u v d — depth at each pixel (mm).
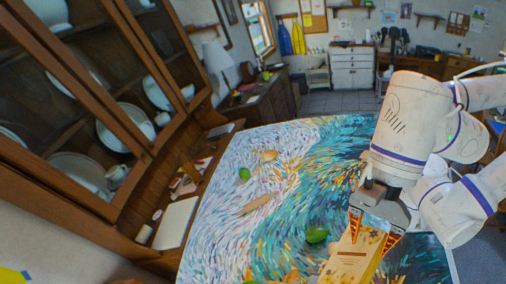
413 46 2520
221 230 809
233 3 1018
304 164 983
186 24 689
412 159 274
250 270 753
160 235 797
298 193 905
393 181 300
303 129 1115
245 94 1442
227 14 993
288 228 832
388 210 363
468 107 363
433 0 1778
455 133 271
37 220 294
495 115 1684
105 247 566
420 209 663
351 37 2302
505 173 492
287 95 2041
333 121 1161
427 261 822
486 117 1649
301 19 1882
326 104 2809
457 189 561
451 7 1858
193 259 747
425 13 1972
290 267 771
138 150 532
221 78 1242
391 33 1876
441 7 1870
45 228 322
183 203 881
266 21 1674
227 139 1124
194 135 1101
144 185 764
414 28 2212
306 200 892
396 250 829
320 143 1059
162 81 543
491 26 2063
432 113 226
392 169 284
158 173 850
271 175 945
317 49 2349
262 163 980
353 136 1098
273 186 917
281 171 958
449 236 587
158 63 488
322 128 1123
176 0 550
